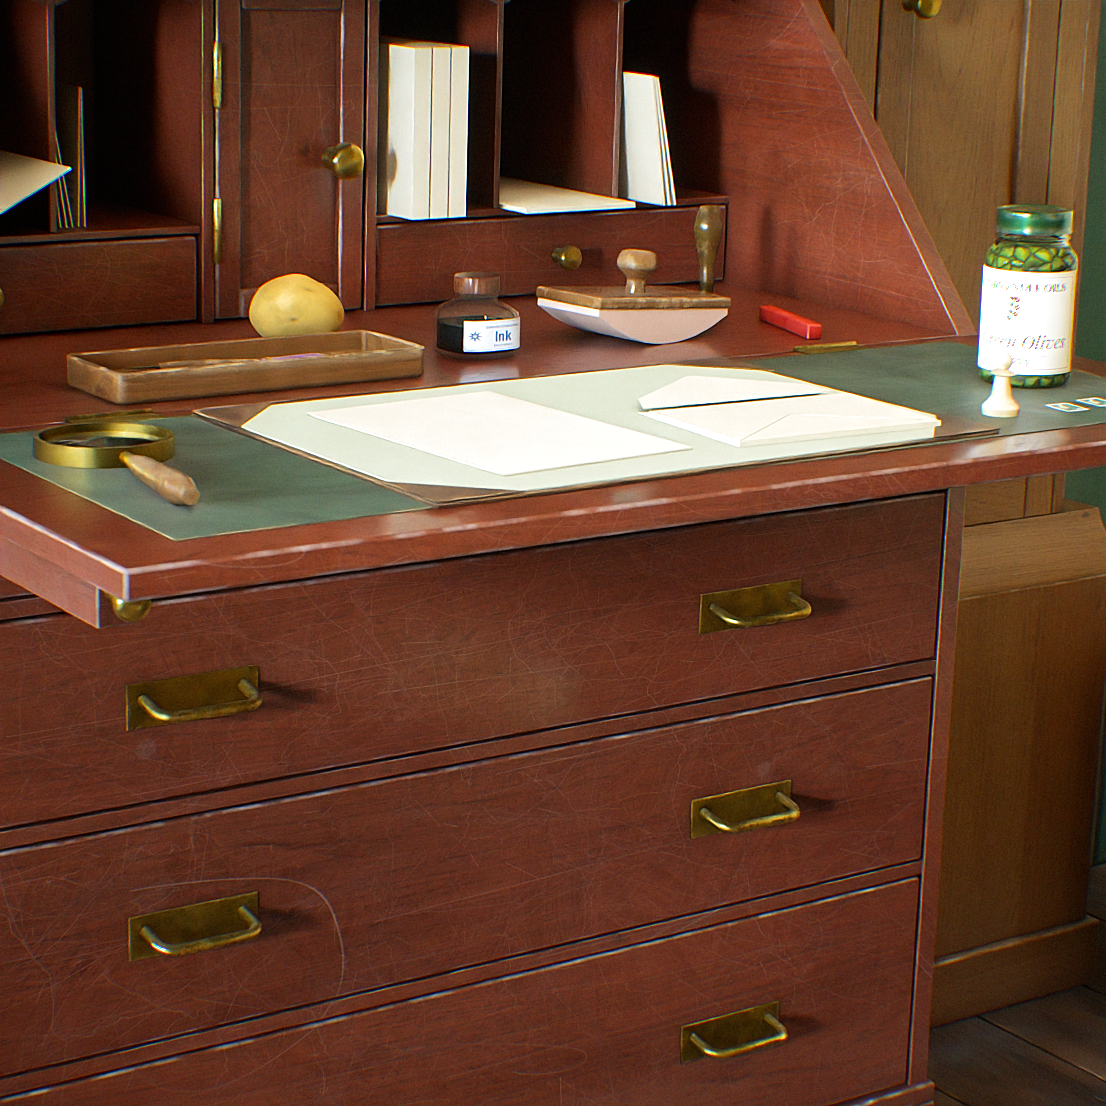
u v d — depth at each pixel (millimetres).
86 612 1487
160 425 1732
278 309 1973
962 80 2512
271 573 1437
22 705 1767
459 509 1538
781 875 2187
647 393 1869
